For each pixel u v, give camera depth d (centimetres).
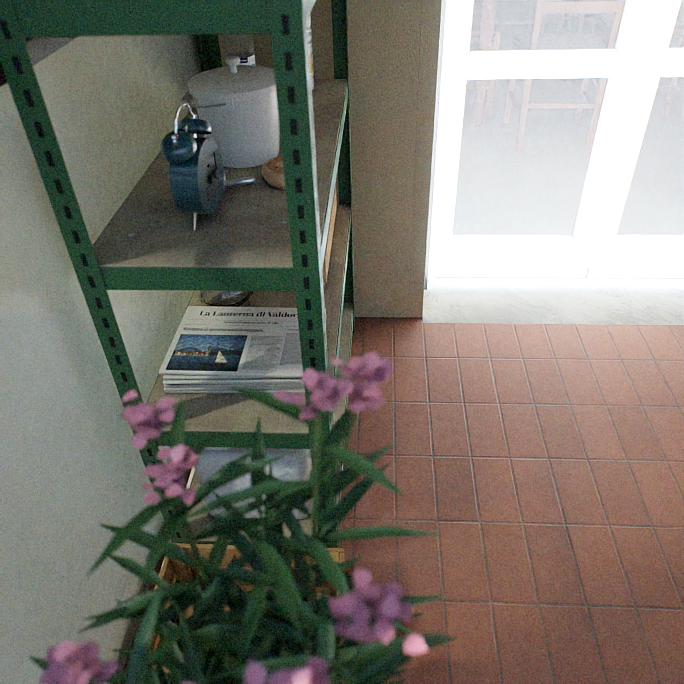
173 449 54.0
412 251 194.7
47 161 80.0
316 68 161.6
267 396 54.5
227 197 106.6
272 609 60.9
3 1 68.4
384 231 190.8
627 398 178.1
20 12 69.2
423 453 164.3
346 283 197.3
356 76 162.4
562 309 211.3
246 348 121.9
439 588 134.7
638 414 173.1
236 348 122.0
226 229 97.8
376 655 54.4
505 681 119.5
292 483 56.6
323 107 141.1
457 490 154.7
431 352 196.3
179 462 53.3
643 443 164.9
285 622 65.4
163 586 60.1
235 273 89.8
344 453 52.8
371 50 158.2
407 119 168.8
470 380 185.8
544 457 162.1
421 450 165.1
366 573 45.3
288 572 54.4
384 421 173.7
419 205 184.7
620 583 134.4
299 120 75.0
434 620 129.2
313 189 80.6
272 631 61.3
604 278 225.2
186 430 112.1
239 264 89.5
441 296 219.2
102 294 93.1
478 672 121.0
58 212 84.7
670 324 204.0
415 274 200.0
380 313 210.6
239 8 67.9
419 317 210.8
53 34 70.5
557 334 201.6
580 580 135.2
